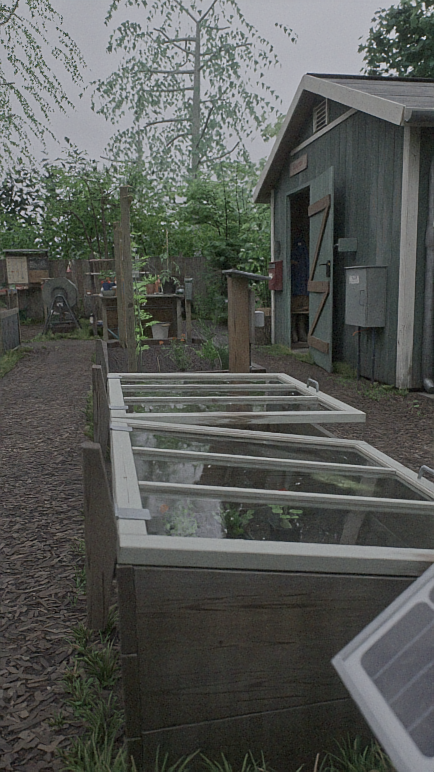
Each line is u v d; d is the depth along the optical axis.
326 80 5.770
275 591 1.014
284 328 7.836
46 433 3.750
